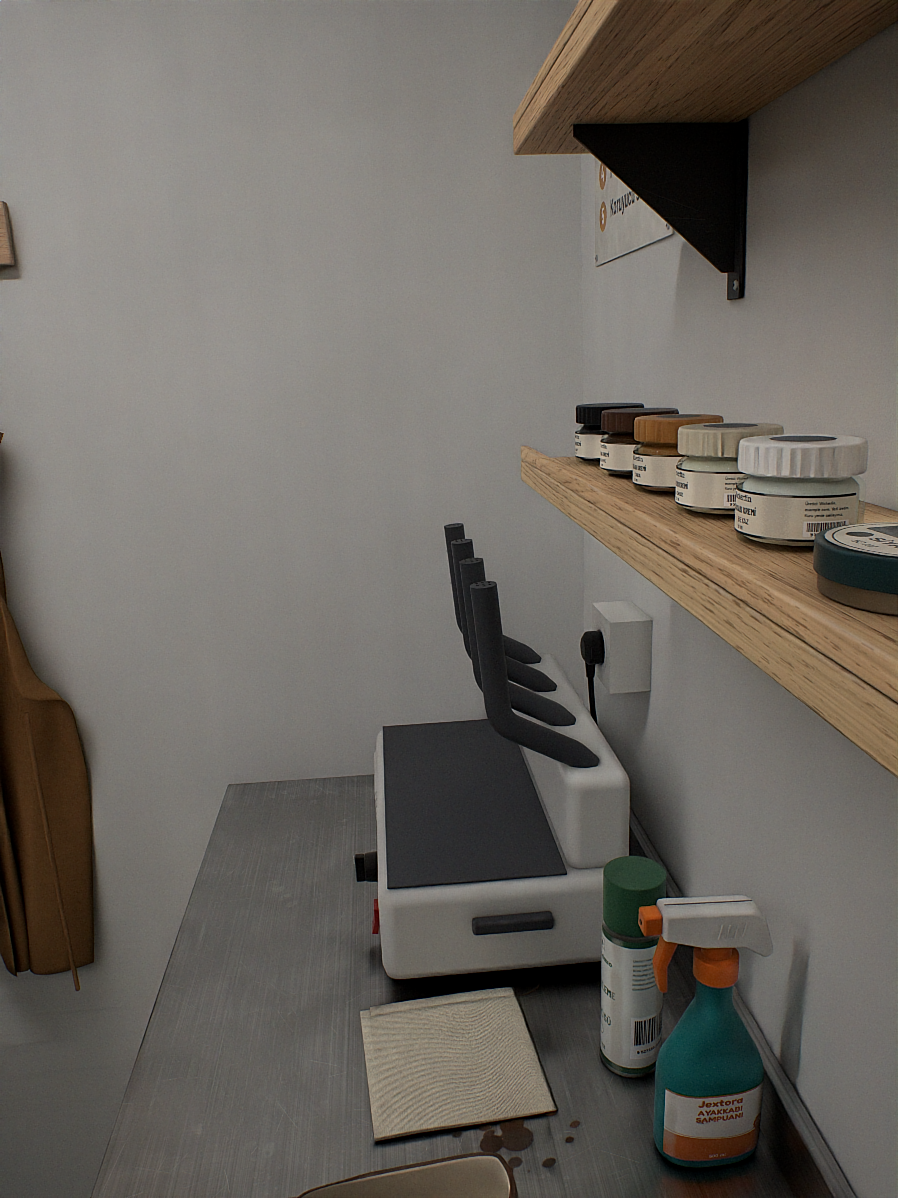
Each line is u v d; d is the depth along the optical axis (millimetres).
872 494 526
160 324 1186
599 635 1024
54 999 1431
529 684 1080
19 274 1156
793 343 614
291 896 1057
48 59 1094
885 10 441
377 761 1168
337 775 1370
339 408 1232
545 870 878
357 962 934
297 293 1190
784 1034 692
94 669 1298
